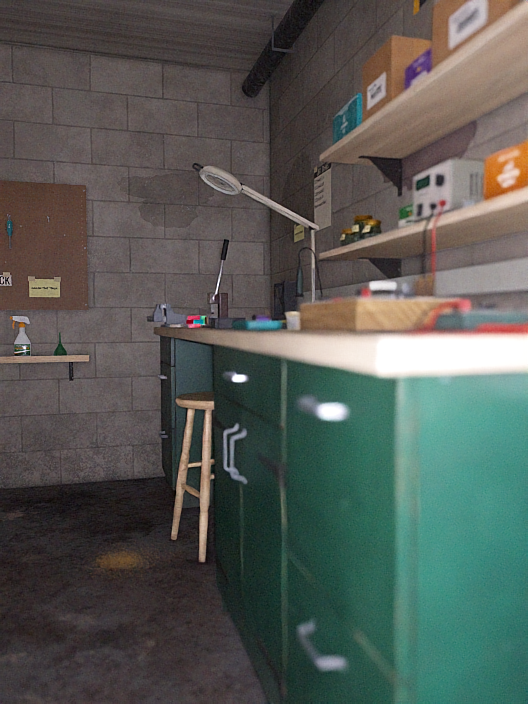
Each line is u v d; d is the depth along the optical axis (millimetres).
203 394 2448
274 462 1188
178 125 3390
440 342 688
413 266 1973
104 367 3333
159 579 2068
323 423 929
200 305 3475
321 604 952
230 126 3477
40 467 3259
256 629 1354
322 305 1346
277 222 3427
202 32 3024
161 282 3403
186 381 2839
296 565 1069
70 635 1698
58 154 3211
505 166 1205
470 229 1418
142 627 1741
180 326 2961
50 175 3204
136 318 3372
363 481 792
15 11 2814
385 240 1606
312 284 2524
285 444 1119
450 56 1339
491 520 735
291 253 3193
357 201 2383
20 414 3217
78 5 2763
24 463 3234
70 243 3229
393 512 713
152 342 3404
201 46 3177
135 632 1713
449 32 1341
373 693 775
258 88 3373
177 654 1598
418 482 702
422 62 1499
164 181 3381
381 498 743
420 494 704
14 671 1523
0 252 3150
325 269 2727
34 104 3165
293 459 1075
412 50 1620
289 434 1095
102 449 3351
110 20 2901
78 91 3225
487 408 726
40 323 3225
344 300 1231
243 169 3512
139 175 3340
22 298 3172
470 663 736
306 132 2936
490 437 729
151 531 2546
